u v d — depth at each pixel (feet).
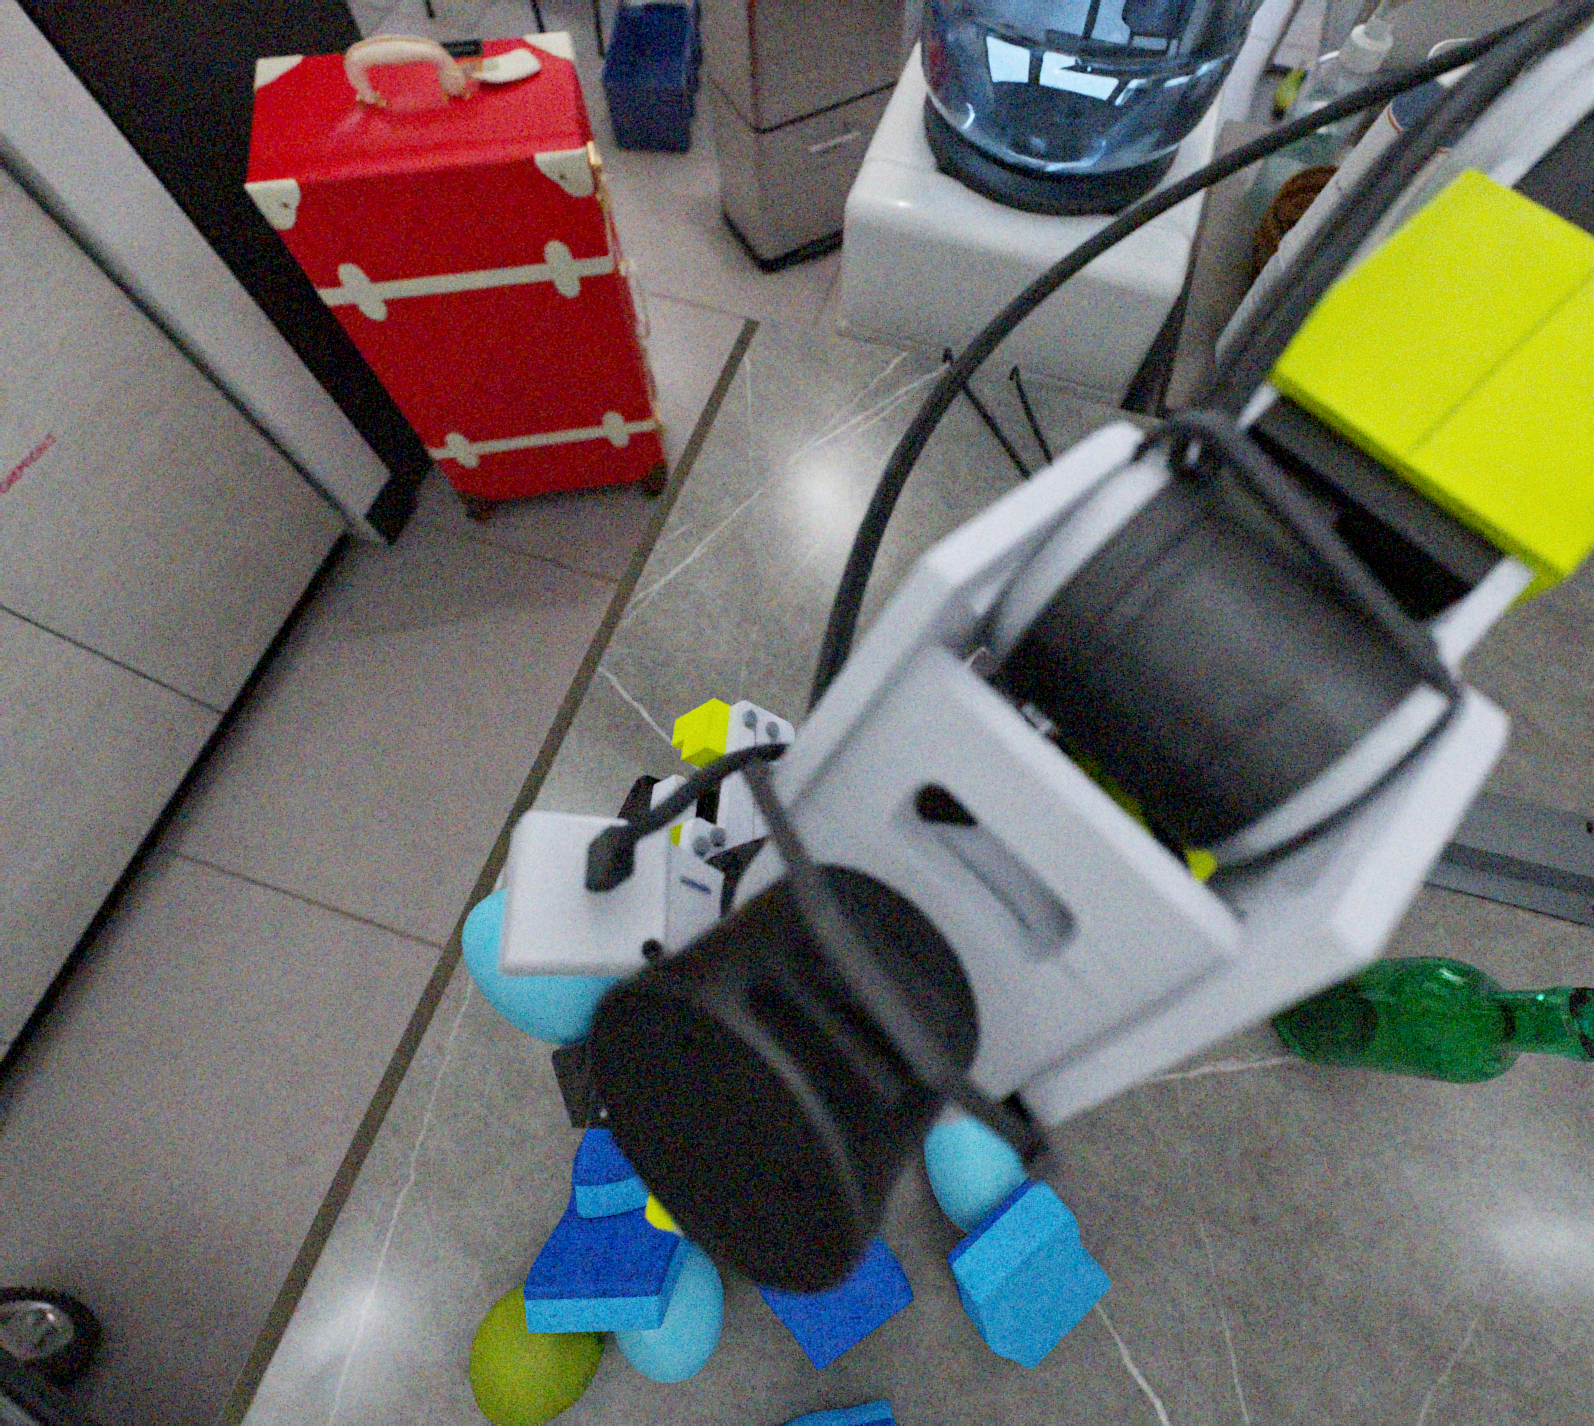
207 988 4.355
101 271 3.278
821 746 0.439
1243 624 0.379
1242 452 0.384
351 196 3.262
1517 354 0.461
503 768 4.840
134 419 3.585
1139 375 2.825
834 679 0.591
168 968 4.387
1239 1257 1.455
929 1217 1.467
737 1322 1.403
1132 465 0.430
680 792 0.490
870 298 2.410
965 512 2.026
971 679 0.415
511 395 4.411
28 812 3.662
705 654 1.867
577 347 4.188
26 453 3.217
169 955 4.412
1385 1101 1.554
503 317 3.933
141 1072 4.199
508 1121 1.508
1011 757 0.386
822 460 2.074
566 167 3.308
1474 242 0.490
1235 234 2.455
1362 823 0.365
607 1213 1.272
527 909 0.542
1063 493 0.401
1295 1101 1.551
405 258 3.554
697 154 6.841
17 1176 4.018
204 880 4.562
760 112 5.195
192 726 4.384
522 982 0.860
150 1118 4.123
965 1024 0.433
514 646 5.134
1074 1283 1.307
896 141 2.233
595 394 4.520
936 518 2.017
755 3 4.622
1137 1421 1.365
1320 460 0.452
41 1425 2.929
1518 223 0.495
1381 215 0.426
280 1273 3.896
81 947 4.381
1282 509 0.380
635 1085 0.408
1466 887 1.699
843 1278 0.353
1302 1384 1.389
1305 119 0.607
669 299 6.236
